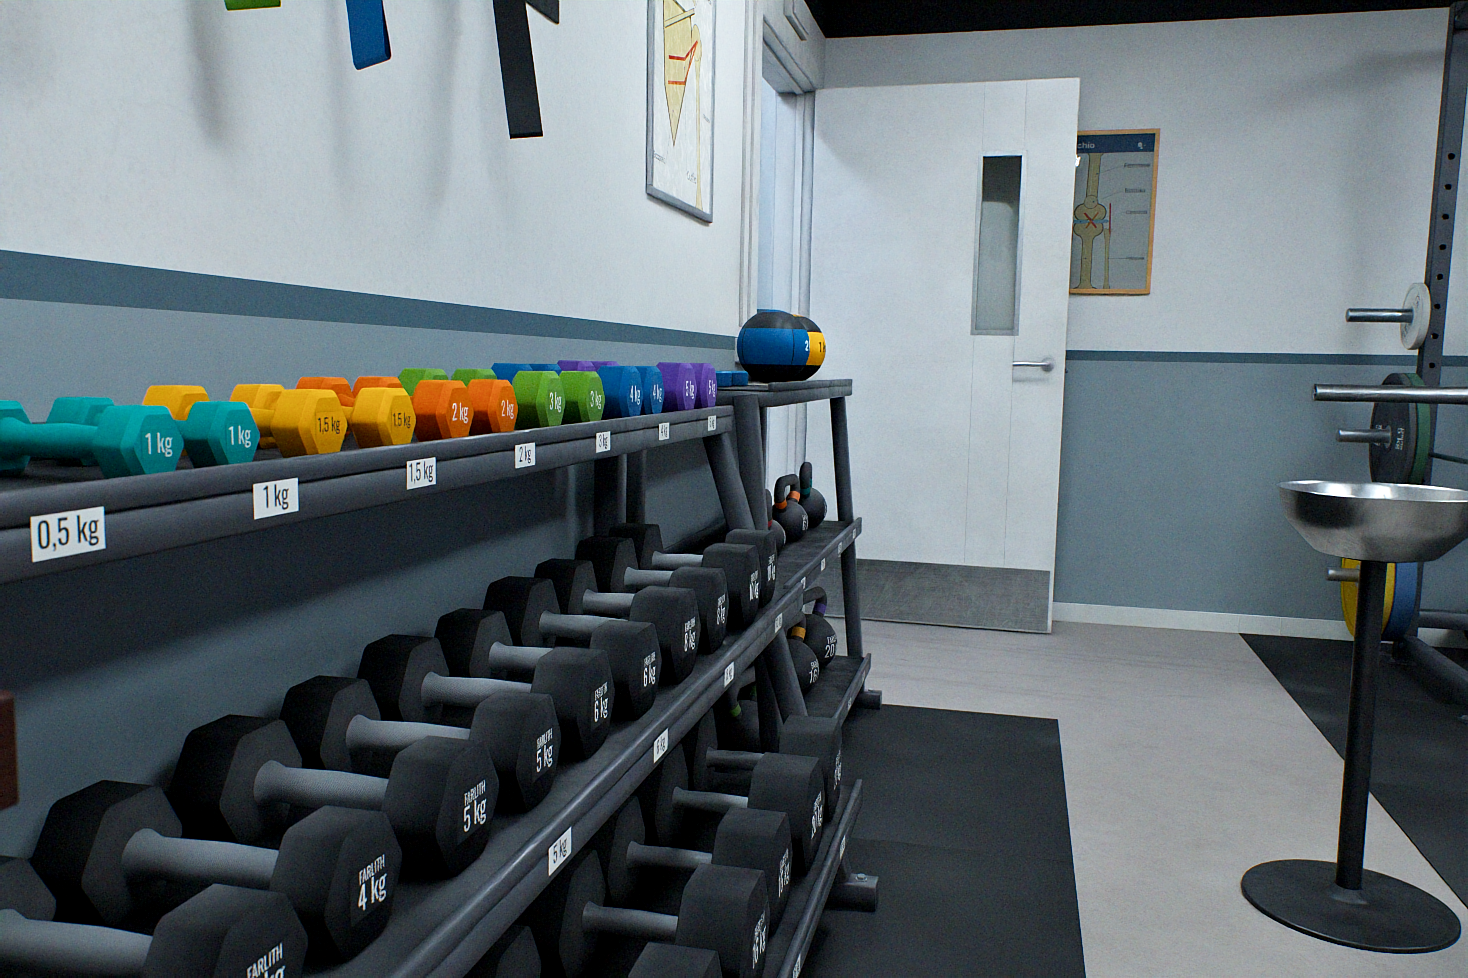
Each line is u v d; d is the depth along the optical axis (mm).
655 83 2589
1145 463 4569
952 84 4329
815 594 3250
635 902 1661
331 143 1413
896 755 3019
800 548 2857
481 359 1829
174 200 1159
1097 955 2020
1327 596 4466
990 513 4453
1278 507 4473
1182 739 3216
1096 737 3217
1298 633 4494
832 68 4690
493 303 1862
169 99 1147
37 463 910
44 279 1011
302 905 764
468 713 1344
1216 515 4528
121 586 1113
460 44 1718
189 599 1205
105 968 688
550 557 2138
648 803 1774
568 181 2142
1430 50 4197
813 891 1676
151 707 1160
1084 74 4473
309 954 791
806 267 4591
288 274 1342
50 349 1020
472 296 1790
